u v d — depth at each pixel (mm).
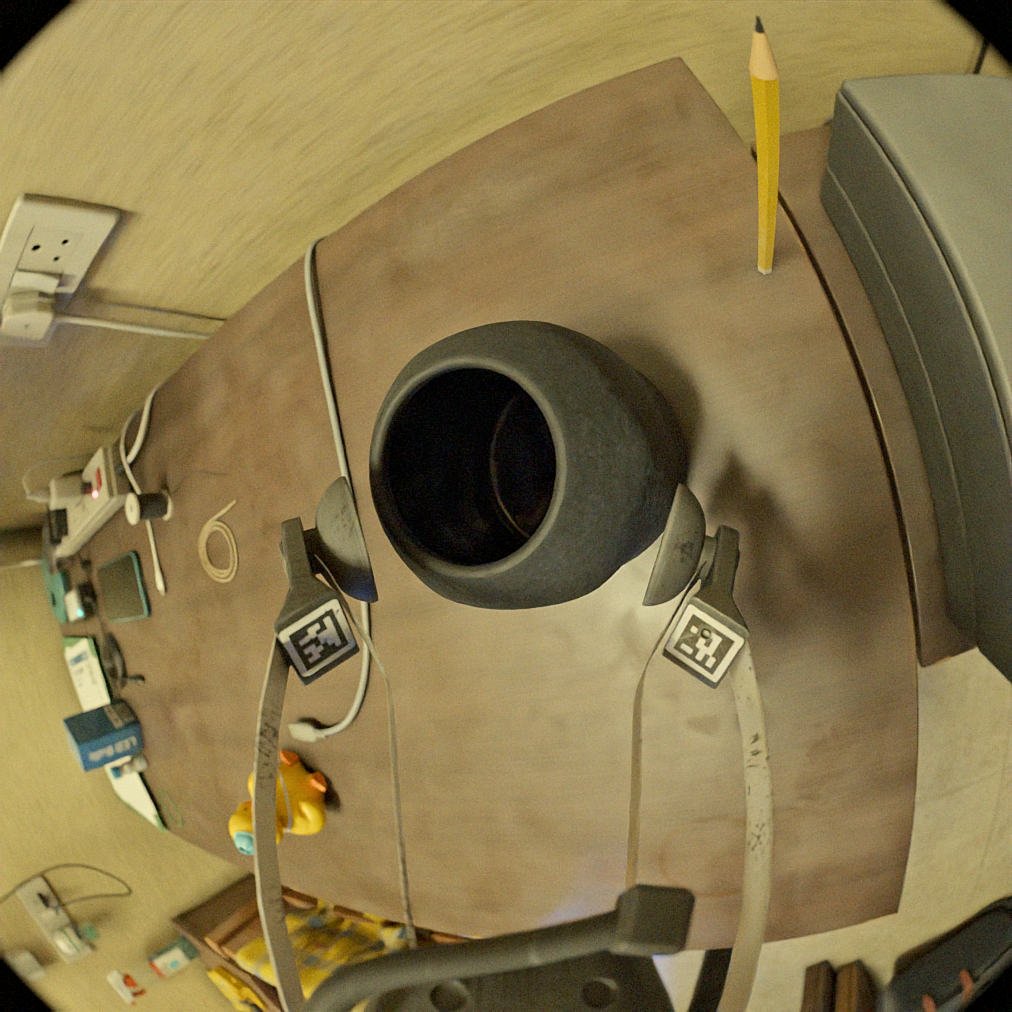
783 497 217
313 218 344
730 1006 59
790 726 222
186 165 226
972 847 662
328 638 131
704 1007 340
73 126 137
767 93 79
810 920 215
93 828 638
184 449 408
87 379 405
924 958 600
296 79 198
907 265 193
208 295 385
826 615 212
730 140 201
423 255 283
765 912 71
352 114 247
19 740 571
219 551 395
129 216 240
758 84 77
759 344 213
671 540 142
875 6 139
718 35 214
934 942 665
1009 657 169
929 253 162
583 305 247
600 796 271
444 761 315
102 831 654
